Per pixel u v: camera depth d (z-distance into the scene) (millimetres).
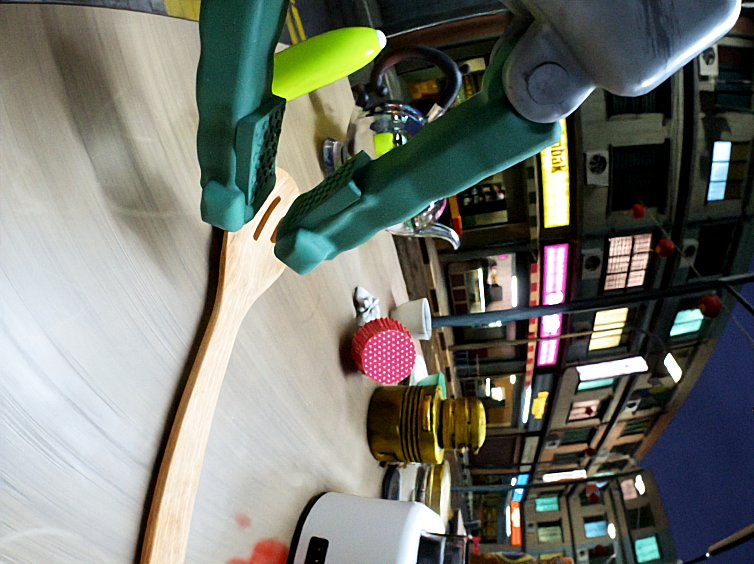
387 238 502
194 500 95
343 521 168
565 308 1657
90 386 76
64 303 71
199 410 110
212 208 81
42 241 64
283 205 195
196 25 129
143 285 105
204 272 140
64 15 56
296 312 220
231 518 121
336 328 281
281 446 176
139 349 99
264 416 167
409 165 73
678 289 1395
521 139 60
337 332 282
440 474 322
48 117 62
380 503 188
